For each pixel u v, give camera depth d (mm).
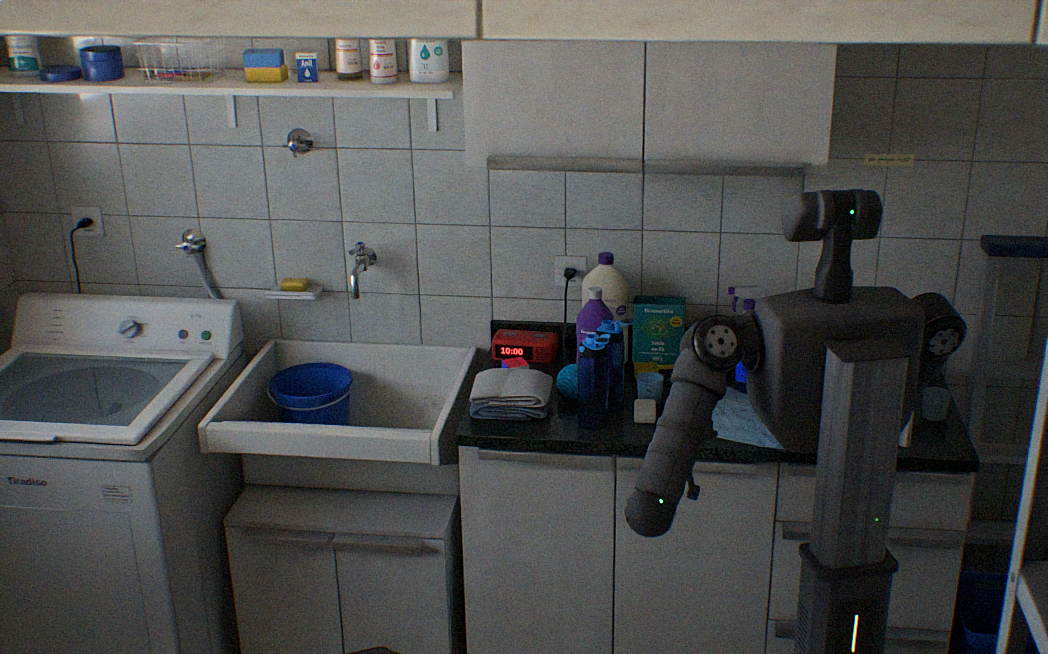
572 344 3308
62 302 3315
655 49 2696
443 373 3387
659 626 3028
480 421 2923
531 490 2923
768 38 668
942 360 2371
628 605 3016
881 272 3140
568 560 2987
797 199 2212
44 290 3473
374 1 688
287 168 3236
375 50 2934
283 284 3300
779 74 2683
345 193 3243
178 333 3261
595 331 3025
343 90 2910
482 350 3372
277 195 3270
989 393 3231
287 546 3119
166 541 2893
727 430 2861
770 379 2228
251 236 3326
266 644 3251
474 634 3110
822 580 2250
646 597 3000
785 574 2924
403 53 3077
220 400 3068
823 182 3068
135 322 3266
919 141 2999
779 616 2972
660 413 2951
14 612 3000
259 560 3147
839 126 3009
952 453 2751
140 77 3077
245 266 3363
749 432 2850
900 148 3011
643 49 2700
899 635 2922
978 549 3416
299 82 2990
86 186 3331
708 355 2230
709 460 2803
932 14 653
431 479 3191
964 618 3202
